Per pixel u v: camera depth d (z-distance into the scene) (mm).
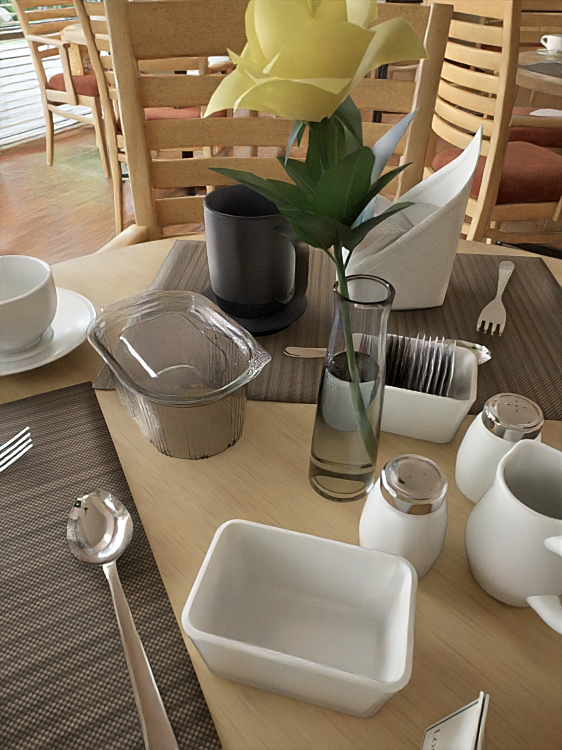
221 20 782
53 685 272
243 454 399
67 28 2521
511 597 295
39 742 252
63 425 420
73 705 265
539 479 308
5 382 463
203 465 390
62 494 367
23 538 339
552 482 304
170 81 803
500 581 290
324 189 225
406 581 269
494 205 1638
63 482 375
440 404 376
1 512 355
